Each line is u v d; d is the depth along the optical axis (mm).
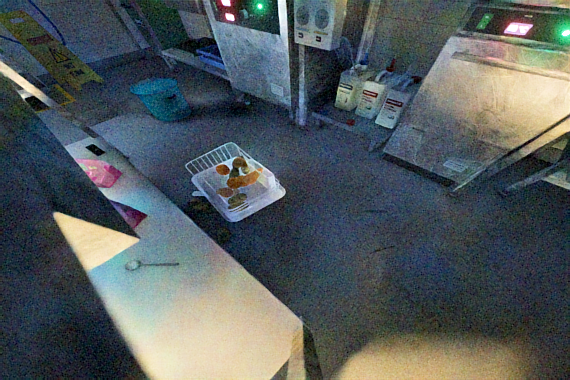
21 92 1653
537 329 718
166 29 1995
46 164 234
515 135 704
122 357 63
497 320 738
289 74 1109
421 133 938
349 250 916
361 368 671
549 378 642
